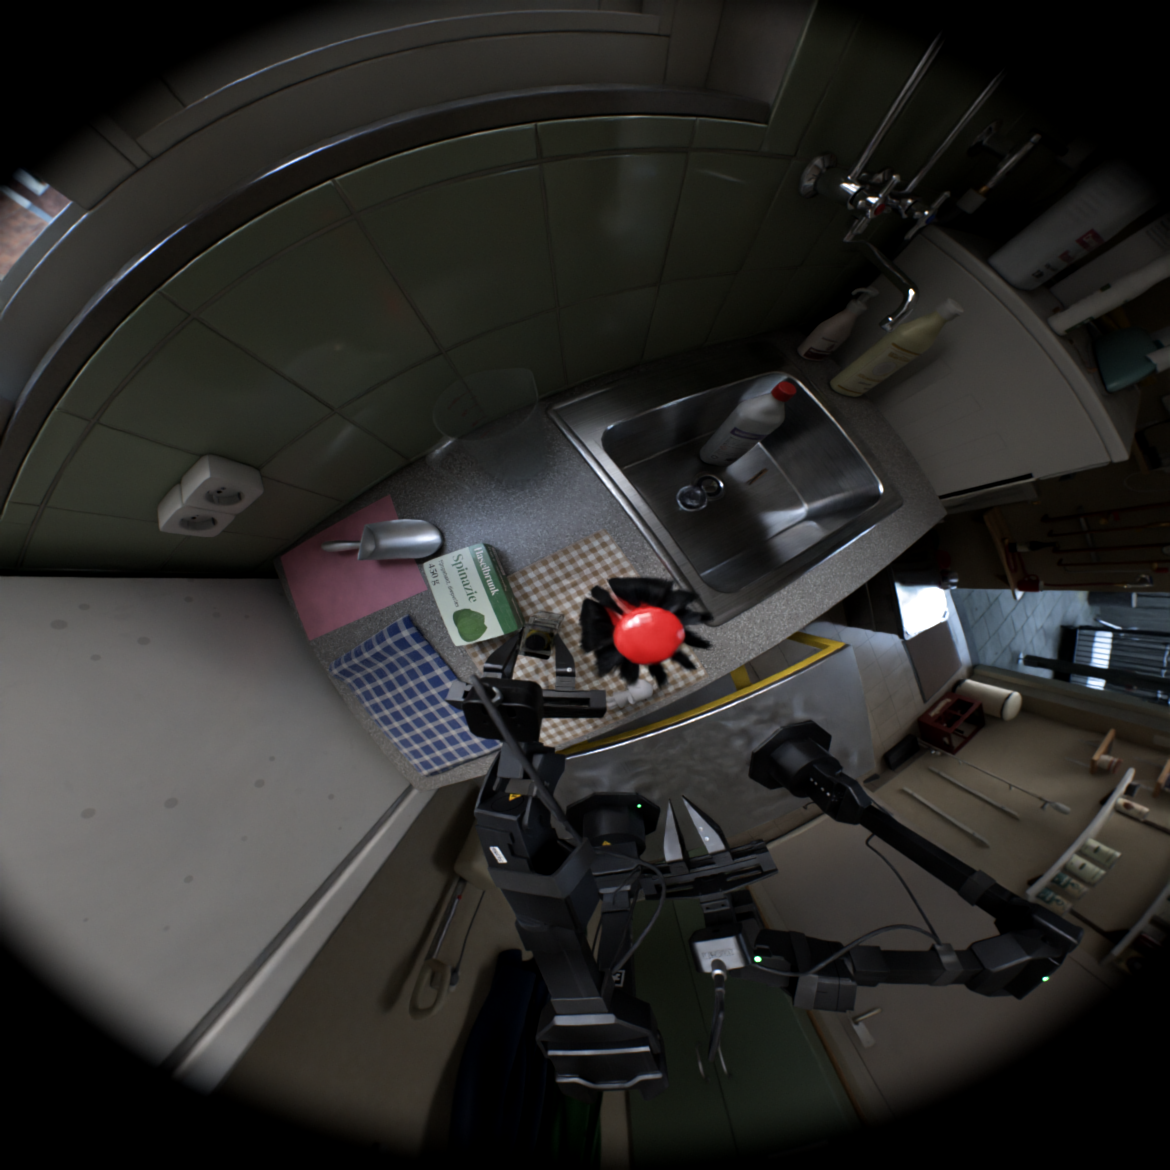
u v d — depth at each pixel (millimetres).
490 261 152
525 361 299
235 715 222
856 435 382
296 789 225
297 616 379
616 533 380
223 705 215
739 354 393
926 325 198
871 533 375
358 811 269
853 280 277
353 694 371
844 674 447
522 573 377
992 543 859
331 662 374
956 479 347
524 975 339
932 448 359
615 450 479
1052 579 629
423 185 76
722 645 370
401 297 152
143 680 148
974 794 701
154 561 208
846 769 432
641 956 613
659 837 431
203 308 77
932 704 1210
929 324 195
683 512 572
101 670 114
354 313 145
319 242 83
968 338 197
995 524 757
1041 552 649
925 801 851
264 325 113
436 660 368
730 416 418
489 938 464
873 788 1127
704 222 156
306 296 112
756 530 568
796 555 376
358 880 189
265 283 88
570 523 381
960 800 727
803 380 390
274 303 103
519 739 150
